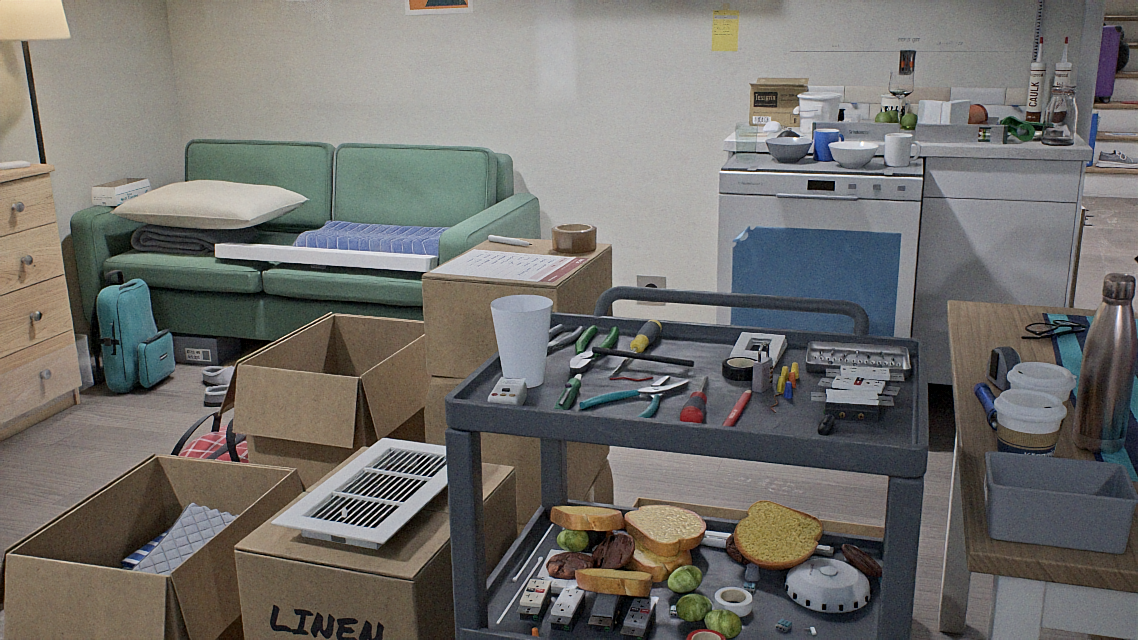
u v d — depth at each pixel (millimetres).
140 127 4718
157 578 1729
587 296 2358
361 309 3998
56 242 3731
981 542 1329
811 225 3309
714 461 3368
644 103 4322
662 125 4326
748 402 1512
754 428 1423
